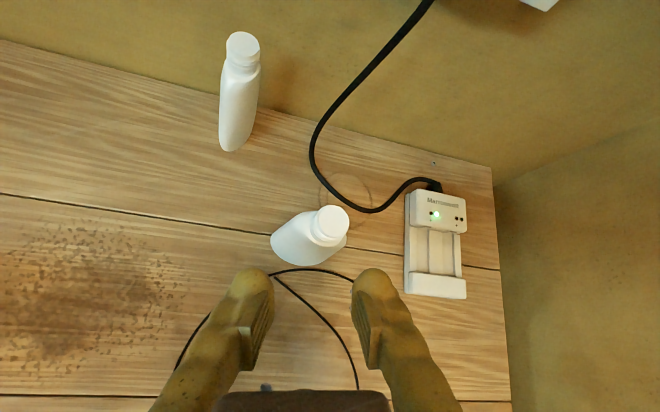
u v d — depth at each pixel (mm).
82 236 276
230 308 138
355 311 159
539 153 417
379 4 238
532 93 313
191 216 309
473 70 292
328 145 383
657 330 299
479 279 396
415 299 360
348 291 338
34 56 306
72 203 282
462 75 299
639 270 321
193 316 285
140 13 264
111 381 254
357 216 367
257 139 356
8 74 295
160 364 267
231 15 259
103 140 304
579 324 365
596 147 383
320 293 328
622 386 316
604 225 359
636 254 325
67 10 268
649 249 316
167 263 291
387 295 150
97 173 294
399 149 416
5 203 265
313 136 324
